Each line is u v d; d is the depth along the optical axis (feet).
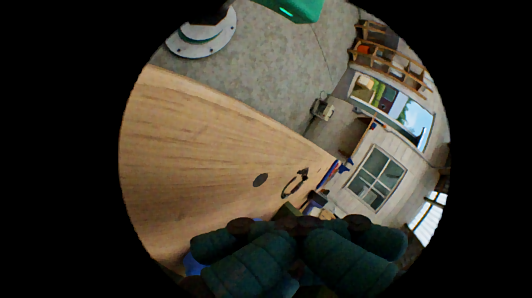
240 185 0.293
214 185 0.220
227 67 2.063
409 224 3.228
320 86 5.189
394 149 4.254
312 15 0.414
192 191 0.180
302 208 1.971
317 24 2.444
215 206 0.260
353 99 9.038
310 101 5.413
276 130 0.270
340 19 2.607
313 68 4.022
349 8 2.111
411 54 2.546
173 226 0.170
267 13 1.480
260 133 0.238
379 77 4.626
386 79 4.304
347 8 2.094
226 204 0.293
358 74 7.920
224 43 1.507
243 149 0.229
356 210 5.055
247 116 0.188
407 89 3.574
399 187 3.954
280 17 1.733
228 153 0.205
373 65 4.606
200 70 1.667
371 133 4.952
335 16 2.380
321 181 1.684
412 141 6.058
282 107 4.336
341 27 3.041
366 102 8.413
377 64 4.445
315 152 0.607
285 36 2.321
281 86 3.624
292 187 0.694
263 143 0.264
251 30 1.693
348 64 5.536
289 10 0.375
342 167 4.051
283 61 2.964
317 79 4.674
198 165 0.166
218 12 0.734
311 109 5.784
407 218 3.388
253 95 3.127
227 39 1.476
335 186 5.793
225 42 1.502
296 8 0.346
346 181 5.516
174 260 0.213
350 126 5.558
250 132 0.216
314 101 5.666
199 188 0.191
